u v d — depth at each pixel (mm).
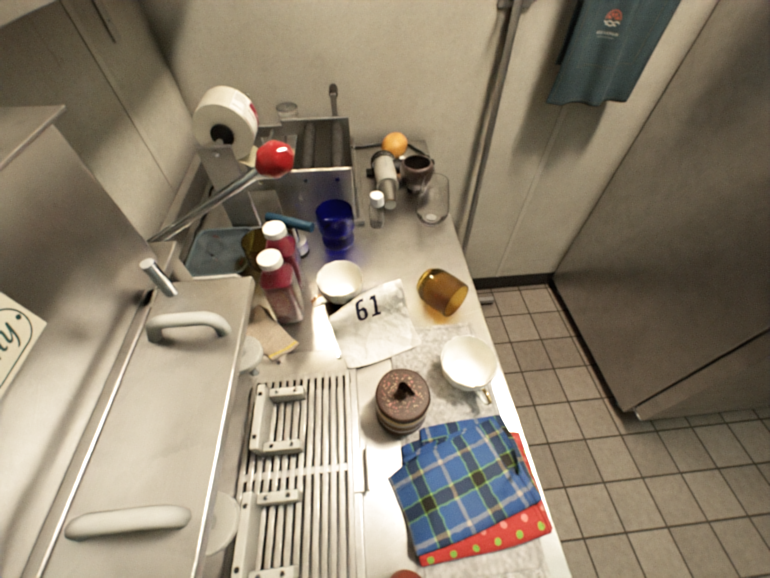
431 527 445
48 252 231
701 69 976
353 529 432
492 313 1776
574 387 1526
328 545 446
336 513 443
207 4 819
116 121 694
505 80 1027
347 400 535
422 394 506
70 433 236
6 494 193
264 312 678
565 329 1716
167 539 207
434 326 669
